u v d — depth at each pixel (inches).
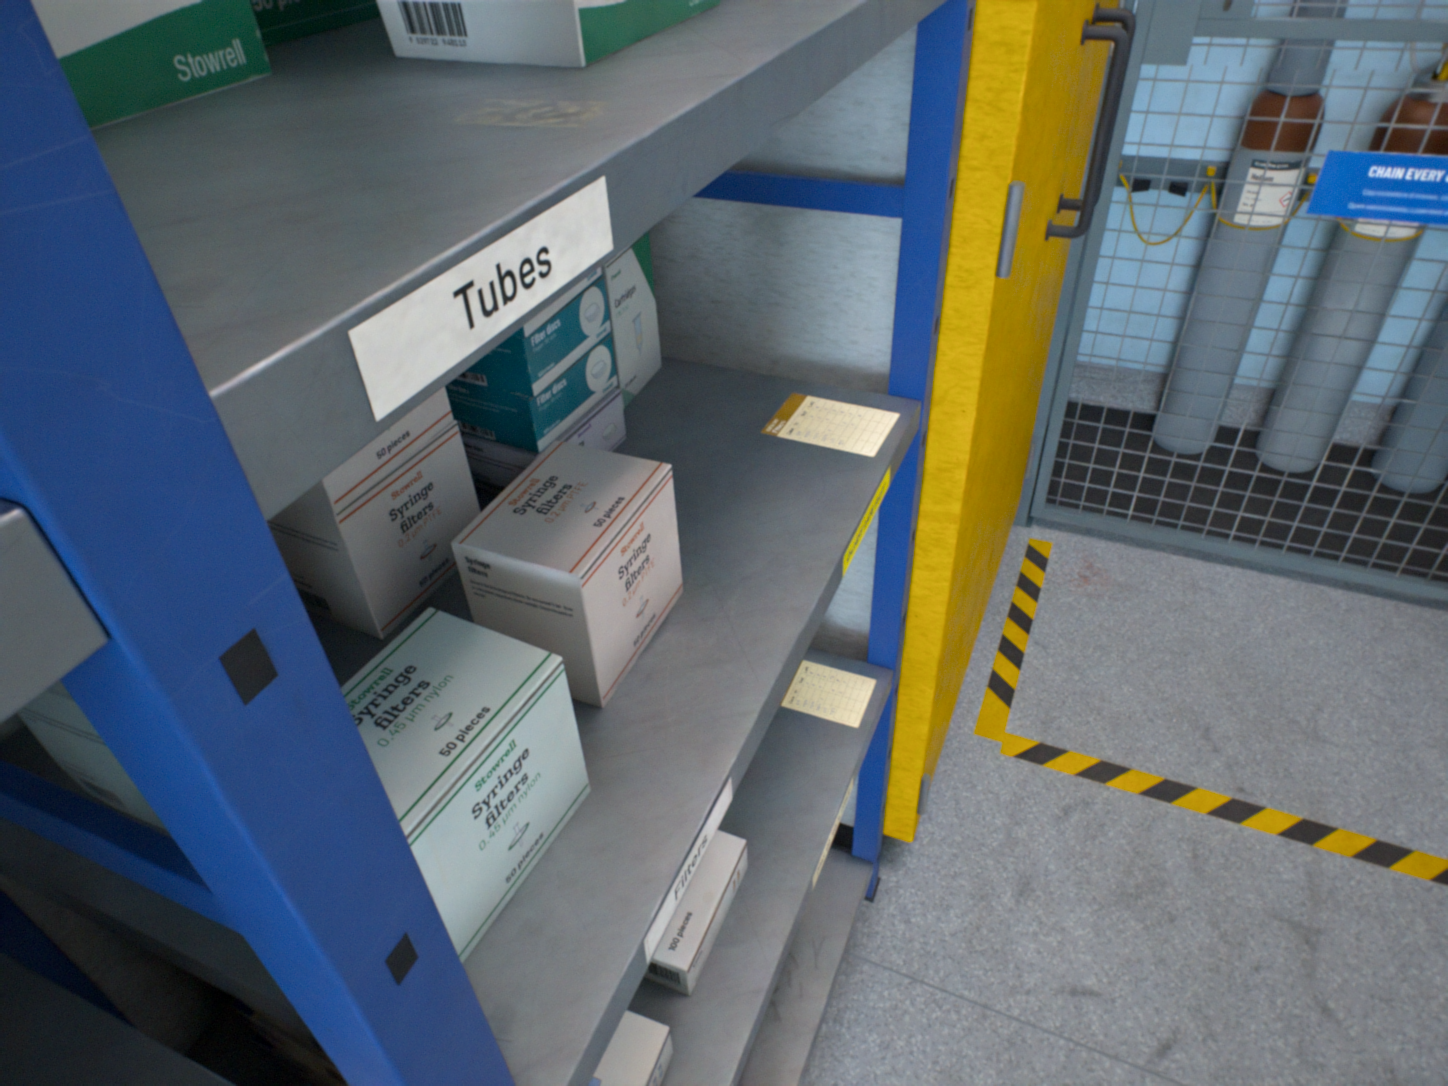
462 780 16.21
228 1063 30.27
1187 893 54.06
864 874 51.63
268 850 8.08
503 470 29.17
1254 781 59.81
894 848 57.20
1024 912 53.59
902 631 41.63
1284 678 66.44
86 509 5.92
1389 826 56.88
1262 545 77.65
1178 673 67.26
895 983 50.75
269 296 7.98
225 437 6.76
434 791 15.80
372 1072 11.20
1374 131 74.52
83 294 5.61
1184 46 56.34
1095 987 50.11
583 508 21.99
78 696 7.41
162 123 12.85
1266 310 85.42
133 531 6.25
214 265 8.60
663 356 40.08
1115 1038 48.06
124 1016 26.45
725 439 32.09
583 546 20.85
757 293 36.35
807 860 34.98
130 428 6.07
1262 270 76.96
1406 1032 47.70
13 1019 17.48
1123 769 60.94
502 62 14.90
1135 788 59.76
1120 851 56.35
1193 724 63.60
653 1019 30.69
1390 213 57.21
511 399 27.41
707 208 35.08
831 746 39.11
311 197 10.04
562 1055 16.48
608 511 21.85
